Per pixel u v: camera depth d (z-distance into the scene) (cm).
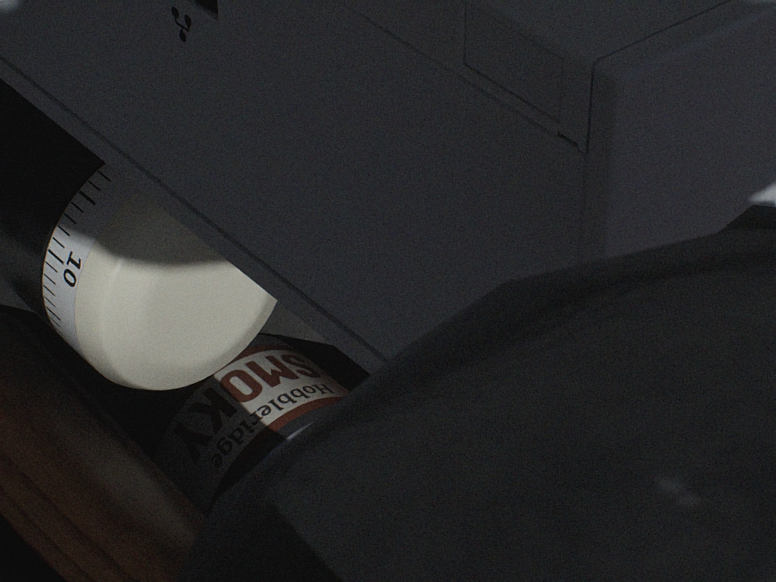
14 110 50.1
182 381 50.1
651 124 20.0
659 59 19.7
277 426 56.3
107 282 47.0
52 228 48.2
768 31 20.6
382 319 24.7
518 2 20.5
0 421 48.5
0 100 49.6
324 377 59.0
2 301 52.9
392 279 24.1
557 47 19.9
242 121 25.5
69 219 47.8
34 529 46.6
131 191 47.3
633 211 20.5
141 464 48.1
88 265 47.1
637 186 20.4
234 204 26.5
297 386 57.7
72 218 47.7
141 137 27.9
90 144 29.3
